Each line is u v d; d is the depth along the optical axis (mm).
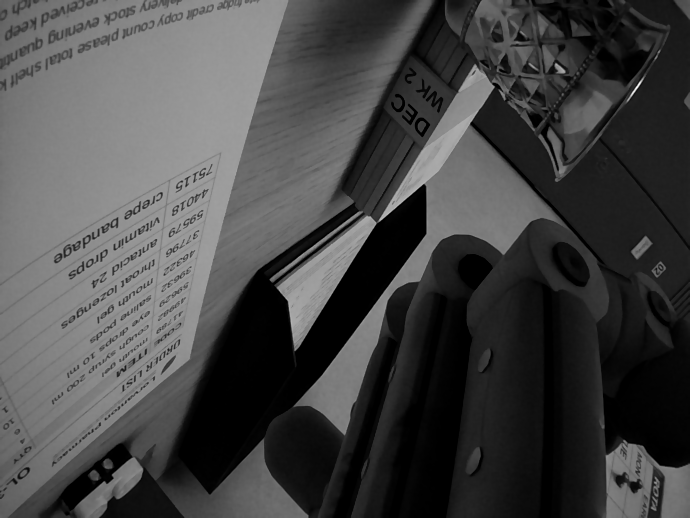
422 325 56
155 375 306
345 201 417
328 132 279
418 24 275
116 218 163
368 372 71
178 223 205
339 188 375
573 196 1658
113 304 200
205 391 454
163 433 428
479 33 199
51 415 210
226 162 205
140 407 323
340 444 99
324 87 234
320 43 201
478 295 52
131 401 299
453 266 62
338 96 256
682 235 1463
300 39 186
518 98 203
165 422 408
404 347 57
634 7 1307
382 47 257
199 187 200
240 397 420
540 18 177
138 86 130
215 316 333
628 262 1615
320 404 757
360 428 65
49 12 87
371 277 611
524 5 179
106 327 207
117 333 221
